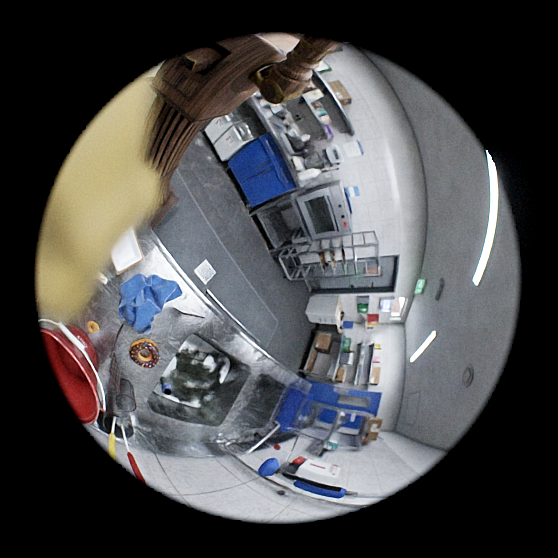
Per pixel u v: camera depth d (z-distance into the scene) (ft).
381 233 5.888
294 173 4.002
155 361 0.885
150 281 0.972
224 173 4.946
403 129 1.966
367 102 1.841
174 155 1.242
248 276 6.102
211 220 4.614
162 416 0.761
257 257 6.632
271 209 6.639
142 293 0.917
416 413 2.392
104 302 0.614
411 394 3.900
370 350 9.145
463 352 1.270
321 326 13.238
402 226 5.023
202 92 0.381
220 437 1.200
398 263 6.363
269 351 6.939
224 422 1.427
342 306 11.030
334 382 8.139
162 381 1.188
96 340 0.459
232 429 1.493
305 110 3.212
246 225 6.095
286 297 8.566
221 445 1.082
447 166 1.184
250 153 3.992
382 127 2.461
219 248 4.920
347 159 4.313
